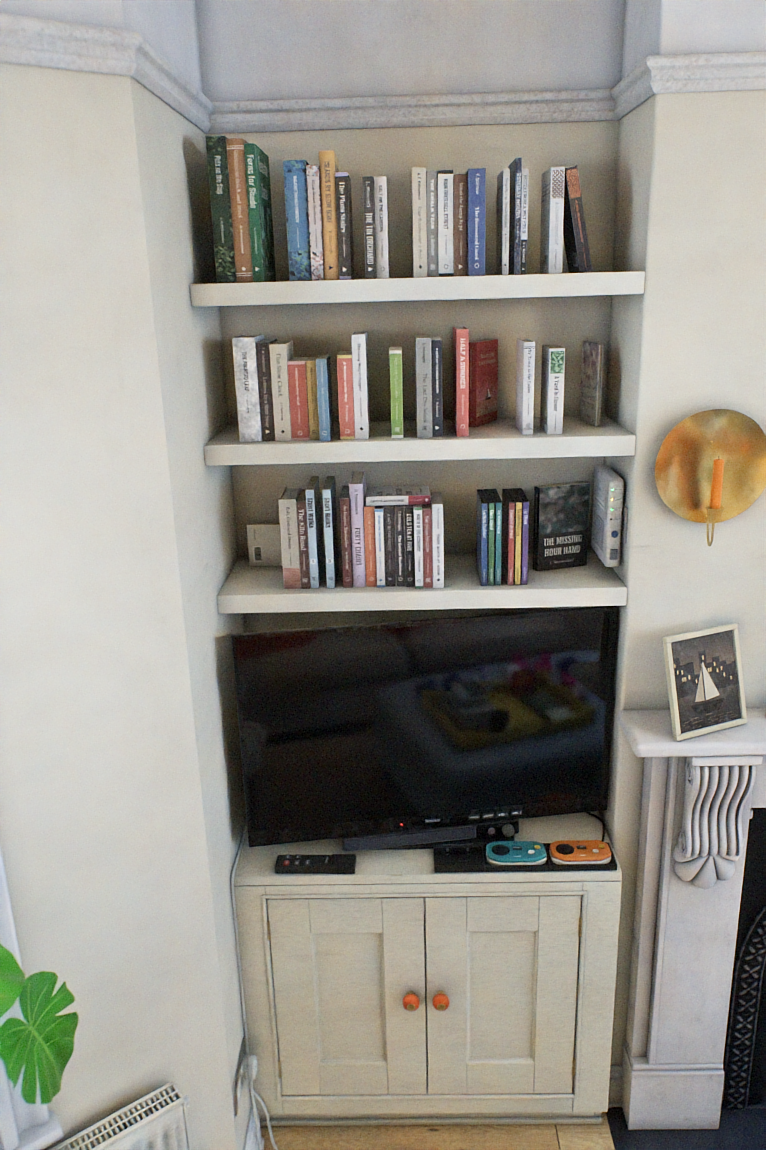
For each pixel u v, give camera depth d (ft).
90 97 4.653
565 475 7.321
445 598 6.619
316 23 6.378
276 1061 7.440
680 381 6.115
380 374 7.104
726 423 6.120
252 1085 7.537
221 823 6.655
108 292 4.929
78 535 5.135
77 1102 5.997
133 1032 6.141
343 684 6.659
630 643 6.694
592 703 6.997
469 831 7.188
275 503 7.432
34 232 4.638
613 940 7.040
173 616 5.611
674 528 6.424
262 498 7.421
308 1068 7.477
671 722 6.616
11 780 5.224
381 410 7.188
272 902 6.990
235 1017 7.024
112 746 5.562
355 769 6.882
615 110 6.425
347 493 6.678
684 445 6.192
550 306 6.928
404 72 6.462
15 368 4.732
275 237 6.811
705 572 6.519
